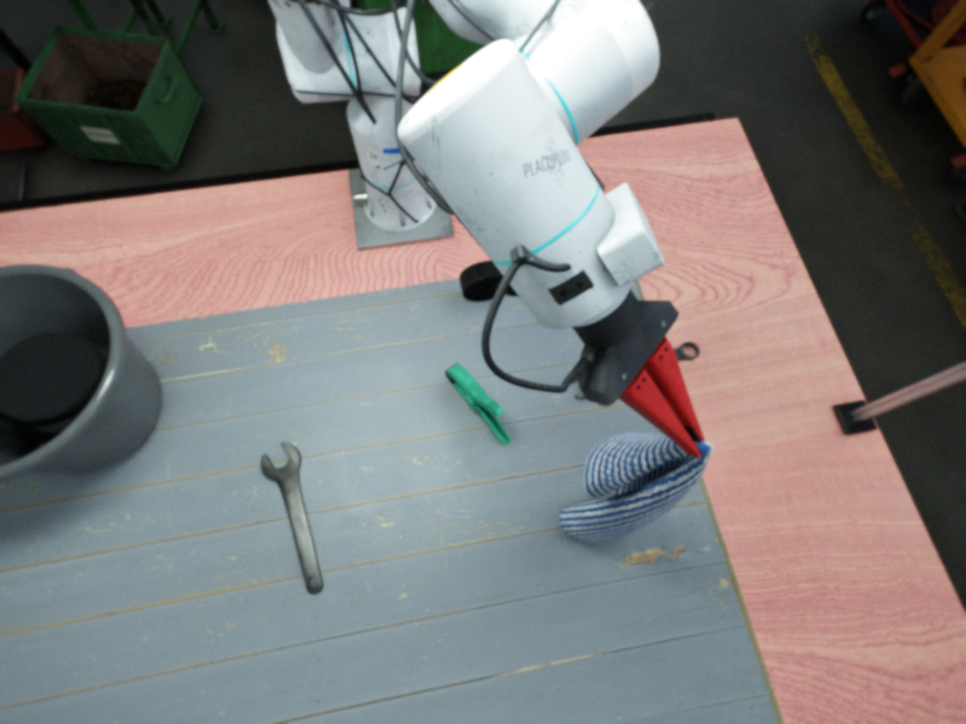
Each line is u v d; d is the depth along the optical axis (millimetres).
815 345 1131
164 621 921
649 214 1242
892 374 1929
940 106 2150
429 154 366
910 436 1849
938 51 2220
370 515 989
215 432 1039
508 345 1116
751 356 1119
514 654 913
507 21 454
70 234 1192
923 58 2189
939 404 1892
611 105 462
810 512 1008
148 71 2183
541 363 1103
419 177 478
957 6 2030
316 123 2290
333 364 1094
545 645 919
